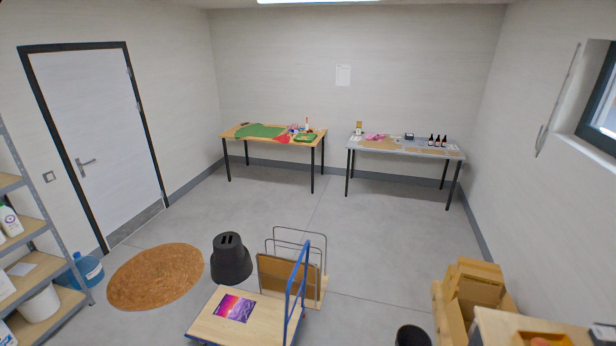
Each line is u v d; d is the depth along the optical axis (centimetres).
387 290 257.8
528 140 235.0
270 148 482.0
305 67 405.5
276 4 349.3
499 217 271.3
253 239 322.2
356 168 455.9
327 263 288.8
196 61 399.5
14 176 184.4
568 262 169.3
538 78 230.4
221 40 420.1
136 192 326.0
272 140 390.1
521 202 233.9
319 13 369.0
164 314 233.5
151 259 290.2
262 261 234.5
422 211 374.8
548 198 197.7
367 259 294.1
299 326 225.2
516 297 222.3
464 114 377.0
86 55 251.5
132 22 292.3
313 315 234.3
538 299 193.8
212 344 195.8
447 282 231.8
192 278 267.9
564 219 178.1
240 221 353.2
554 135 199.7
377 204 390.2
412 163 427.2
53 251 244.4
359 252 303.6
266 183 444.0
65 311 220.9
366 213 370.4
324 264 287.5
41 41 215.6
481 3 317.2
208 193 415.1
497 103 310.6
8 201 206.4
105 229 292.2
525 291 211.0
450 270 228.7
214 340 196.9
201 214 366.3
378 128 417.2
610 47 169.1
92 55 256.7
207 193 415.1
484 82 353.9
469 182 372.9
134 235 326.3
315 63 399.3
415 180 438.1
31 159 220.0
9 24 191.8
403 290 257.8
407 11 342.1
